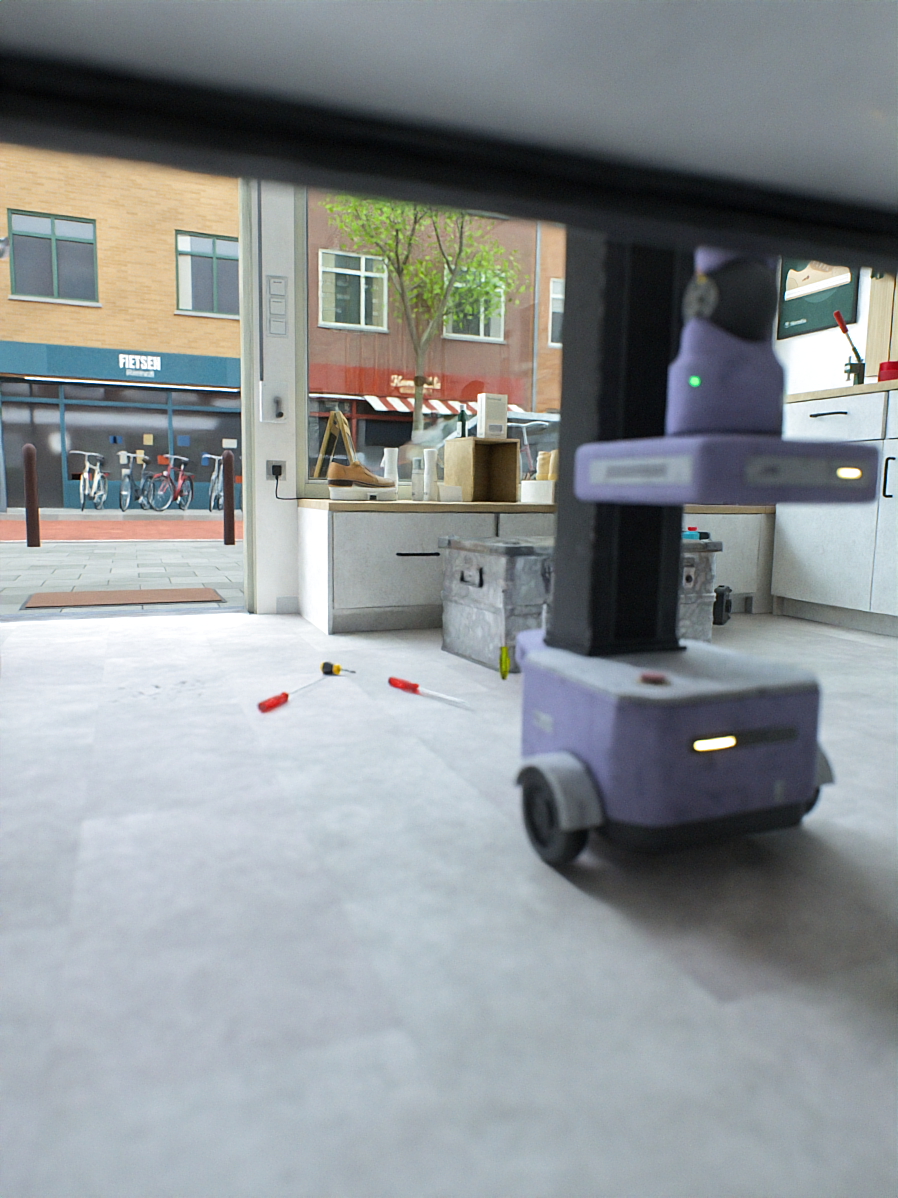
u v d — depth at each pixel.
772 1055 0.717
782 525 3.305
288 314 3.070
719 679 1.069
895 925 0.939
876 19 0.394
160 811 1.232
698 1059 0.710
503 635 2.113
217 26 0.410
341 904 0.966
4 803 1.253
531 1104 0.655
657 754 0.981
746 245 0.634
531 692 1.196
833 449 0.964
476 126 0.517
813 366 3.685
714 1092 0.672
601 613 1.207
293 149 0.487
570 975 0.831
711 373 0.976
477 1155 0.604
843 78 0.450
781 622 3.179
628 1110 0.650
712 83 0.458
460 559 2.386
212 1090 0.664
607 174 0.559
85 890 0.989
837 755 1.553
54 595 3.531
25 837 1.134
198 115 0.475
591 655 1.196
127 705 1.823
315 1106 0.649
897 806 1.301
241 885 1.007
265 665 2.256
